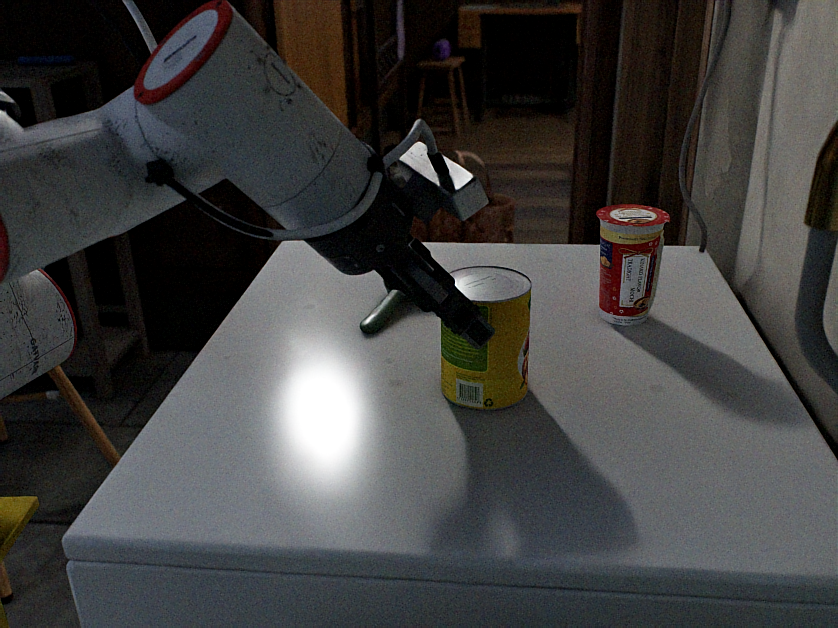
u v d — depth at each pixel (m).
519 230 3.668
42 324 0.756
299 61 2.521
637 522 0.550
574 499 0.573
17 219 0.432
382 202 0.553
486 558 0.522
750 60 0.967
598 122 2.199
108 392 2.376
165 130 0.489
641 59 2.018
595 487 0.585
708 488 0.581
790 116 0.827
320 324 0.844
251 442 0.648
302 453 0.633
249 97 0.472
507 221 3.038
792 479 0.588
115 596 0.566
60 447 2.168
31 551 1.797
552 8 5.408
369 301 0.894
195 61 0.452
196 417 0.684
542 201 4.056
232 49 0.460
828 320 0.719
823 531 0.537
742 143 0.992
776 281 0.857
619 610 0.523
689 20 1.930
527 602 0.528
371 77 3.687
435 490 0.586
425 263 0.584
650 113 2.070
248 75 0.469
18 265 0.444
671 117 2.029
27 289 0.750
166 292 2.560
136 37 2.256
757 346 0.777
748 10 0.980
